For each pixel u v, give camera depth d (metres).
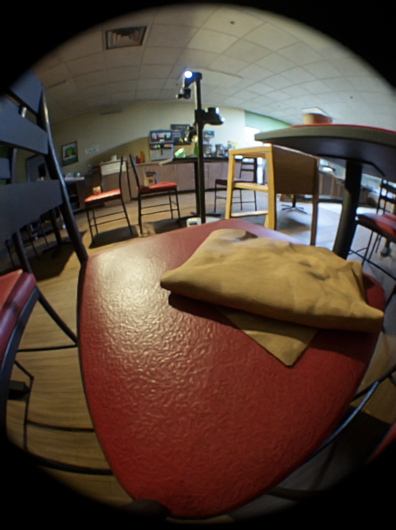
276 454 0.052
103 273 0.230
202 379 0.104
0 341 0.117
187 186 4.197
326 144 0.304
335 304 0.118
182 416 0.081
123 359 0.117
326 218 2.319
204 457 0.056
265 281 0.155
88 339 0.136
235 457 0.054
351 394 0.075
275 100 3.042
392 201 0.624
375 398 0.270
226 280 0.161
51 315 0.322
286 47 0.805
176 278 0.174
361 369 0.087
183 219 2.088
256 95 2.947
